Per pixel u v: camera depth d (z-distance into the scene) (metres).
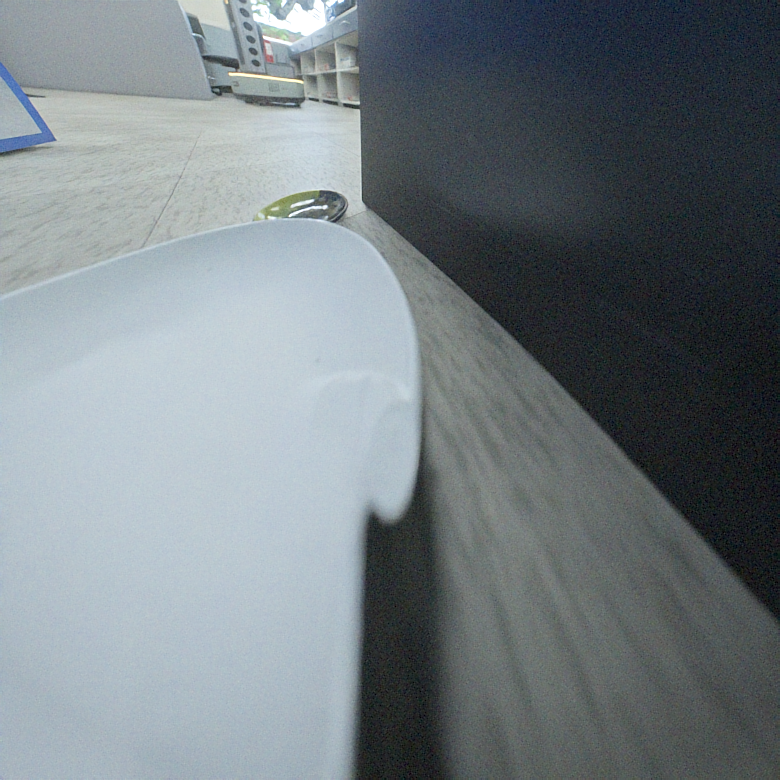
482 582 0.090
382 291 0.136
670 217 0.087
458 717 0.080
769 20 0.072
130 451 0.106
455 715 0.080
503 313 0.149
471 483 0.102
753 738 0.087
